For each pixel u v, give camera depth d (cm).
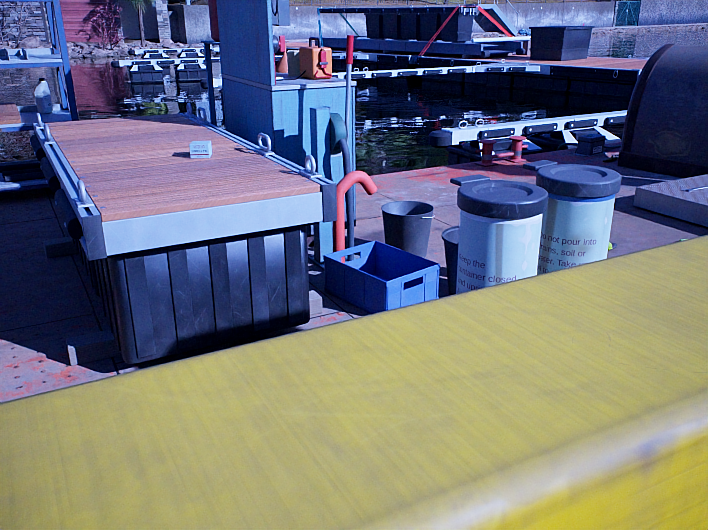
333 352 20.4
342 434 16.5
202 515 13.9
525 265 43.3
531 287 25.0
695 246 29.1
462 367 19.5
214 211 205.6
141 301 211.0
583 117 746.4
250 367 19.6
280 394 18.2
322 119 295.3
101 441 16.3
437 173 496.3
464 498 14.4
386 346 20.7
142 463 15.5
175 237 202.3
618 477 16.1
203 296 221.1
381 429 16.6
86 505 14.2
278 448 16.0
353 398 18.0
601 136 549.0
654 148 486.5
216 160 258.0
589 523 16.2
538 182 48.3
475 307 23.4
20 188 422.9
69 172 239.7
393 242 320.3
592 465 15.8
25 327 259.6
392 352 20.4
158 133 315.5
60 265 322.6
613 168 505.8
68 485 14.8
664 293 24.4
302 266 235.4
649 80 487.8
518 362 19.7
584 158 540.3
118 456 15.7
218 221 207.2
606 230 47.9
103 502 14.3
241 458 15.6
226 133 314.7
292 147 320.3
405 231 315.1
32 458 15.7
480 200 41.9
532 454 15.7
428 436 16.3
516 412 17.3
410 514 13.9
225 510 14.0
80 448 16.0
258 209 212.3
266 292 231.2
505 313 22.9
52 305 278.8
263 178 229.7
